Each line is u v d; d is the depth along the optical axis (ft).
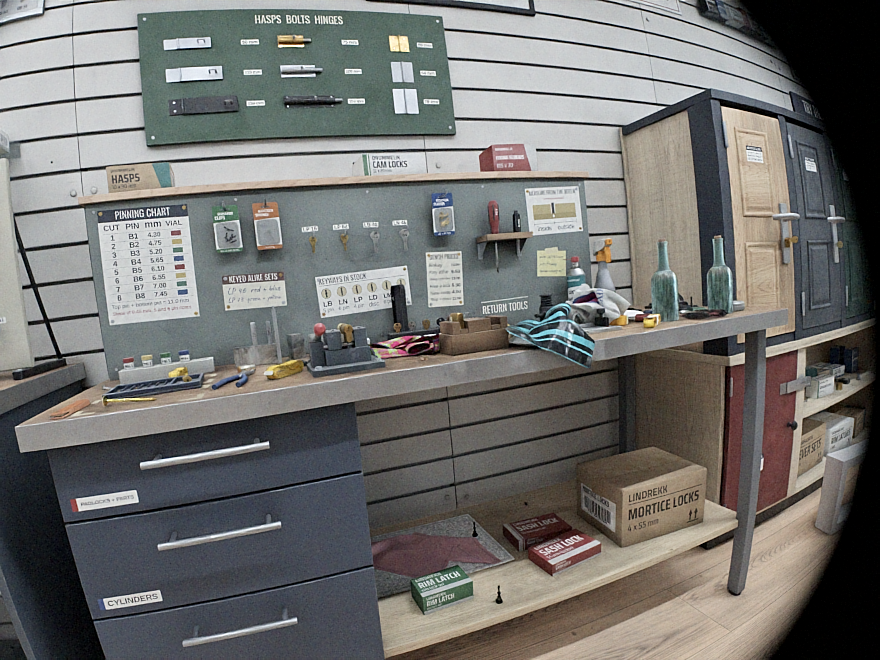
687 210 4.361
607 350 2.834
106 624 2.316
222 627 2.485
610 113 4.963
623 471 3.965
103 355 3.890
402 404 4.639
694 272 4.401
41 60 3.496
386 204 3.764
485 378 2.630
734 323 3.131
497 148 4.076
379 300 3.821
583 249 4.287
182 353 3.203
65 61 3.553
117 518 2.291
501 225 4.044
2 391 2.481
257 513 2.477
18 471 2.582
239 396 2.290
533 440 5.083
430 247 3.895
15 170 3.550
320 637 2.642
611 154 5.009
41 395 2.979
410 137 4.400
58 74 3.552
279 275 3.591
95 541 2.270
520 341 2.826
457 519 4.548
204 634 2.462
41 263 3.686
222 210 3.447
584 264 4.305
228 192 3.445
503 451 4.991
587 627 3.811
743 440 3.634
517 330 2.749
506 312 4.137
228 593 2.476
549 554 3.587
